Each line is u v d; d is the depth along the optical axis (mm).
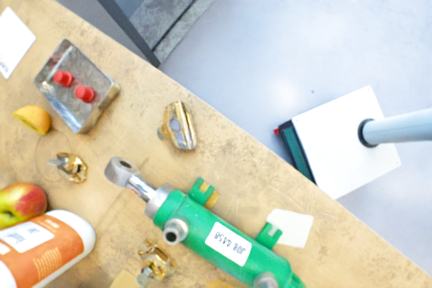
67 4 482
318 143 776
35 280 141
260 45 1124
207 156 233
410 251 966
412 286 198
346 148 763
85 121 228
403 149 1009
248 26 1137
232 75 1129
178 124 211
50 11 271
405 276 201
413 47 1031
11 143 264
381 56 1050
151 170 239
